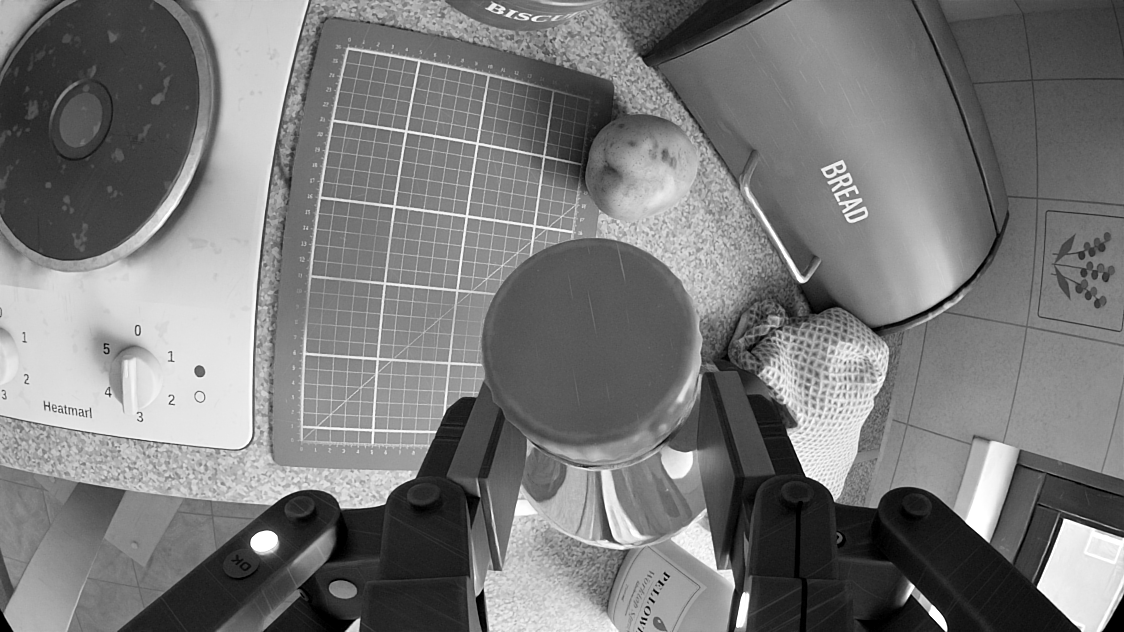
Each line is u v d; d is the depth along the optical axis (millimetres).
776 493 76
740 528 82
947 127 384
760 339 492
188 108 281
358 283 356
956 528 61
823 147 400
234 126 304
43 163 236
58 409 262
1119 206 368
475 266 390
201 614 53
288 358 341
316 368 350
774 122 404
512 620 443
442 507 77
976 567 53
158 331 296
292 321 339
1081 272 420
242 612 56
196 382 311
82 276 266
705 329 490
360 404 365
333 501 78
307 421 350
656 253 457
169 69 271
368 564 73
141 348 288
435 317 382
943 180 399
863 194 414
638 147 360
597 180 380
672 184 372
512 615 442
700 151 466
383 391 371
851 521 73
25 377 247
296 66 321
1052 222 458
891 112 371
